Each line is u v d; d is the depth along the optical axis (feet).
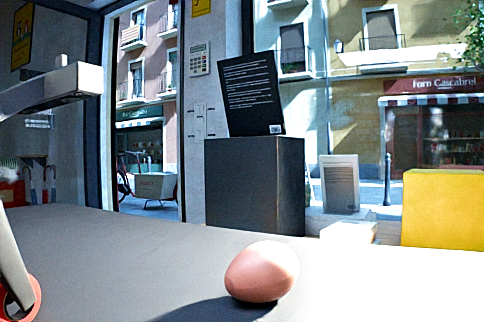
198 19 5.807
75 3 8.057
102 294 1.029
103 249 1.570
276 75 3.566
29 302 0.748
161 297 1.032
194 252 1.557
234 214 3.686
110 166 9.002
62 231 1.921
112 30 8.831
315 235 4.071
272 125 3.778
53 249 1.521
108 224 2.176
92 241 1.715
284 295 1.046
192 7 5.860
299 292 1.065
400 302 0.923
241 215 3.636
